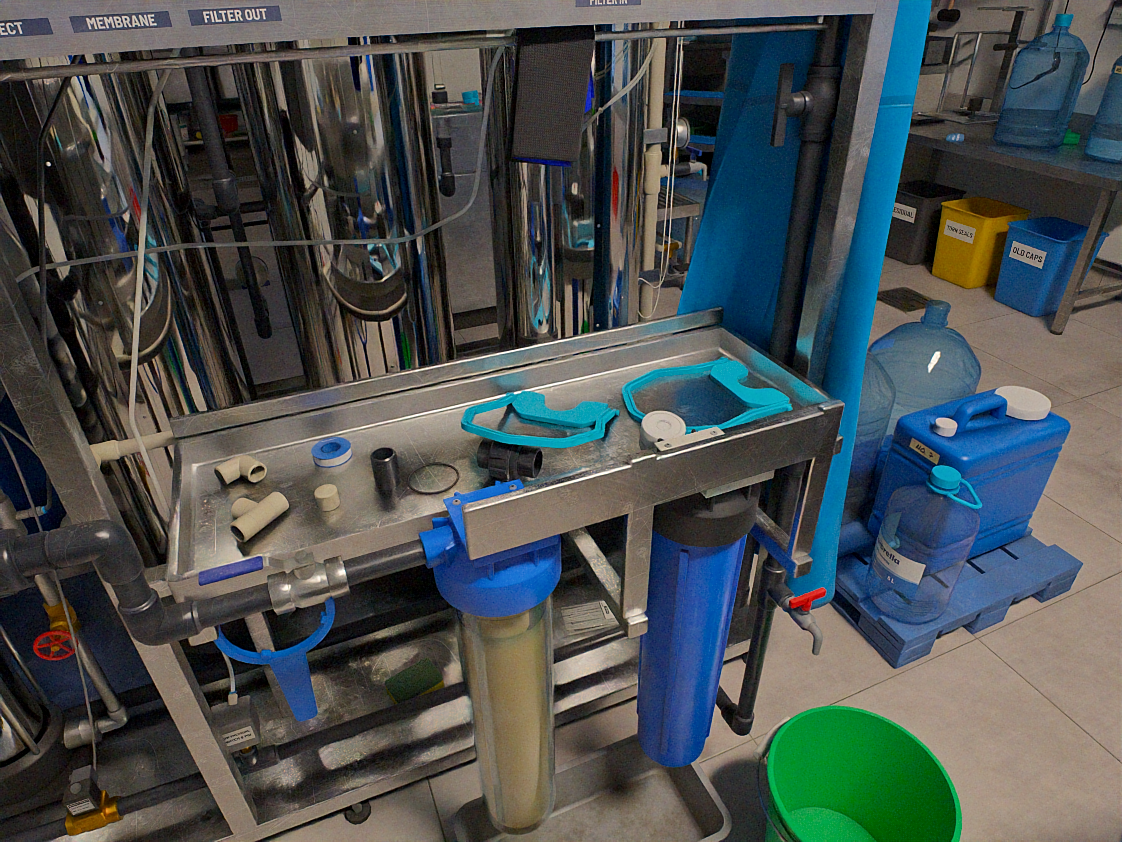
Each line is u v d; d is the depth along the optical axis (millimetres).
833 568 1269
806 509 818
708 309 1237
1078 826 1196
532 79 736
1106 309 3013
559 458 987
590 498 673
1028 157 2763
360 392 1050
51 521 1791
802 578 1249
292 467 982
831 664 1499
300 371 2678
